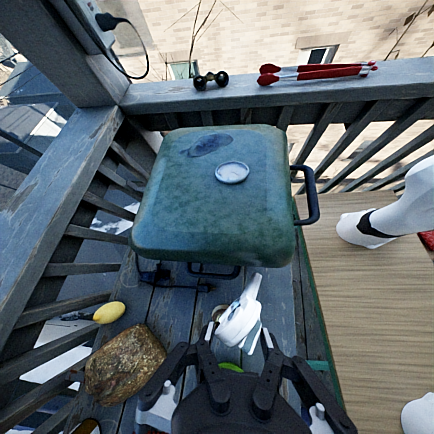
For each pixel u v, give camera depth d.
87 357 0.482
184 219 0.249
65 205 0.344
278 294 0.419
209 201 0.257
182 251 0.246
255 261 0.240
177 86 0.469
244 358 0.373
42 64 0.376
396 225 0.401
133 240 0.260
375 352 0.452
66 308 0.388
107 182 0.519
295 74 0.393
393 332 0.466
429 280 0.507
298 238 1.281
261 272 0.445
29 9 0.291
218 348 0.386
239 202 0.250
